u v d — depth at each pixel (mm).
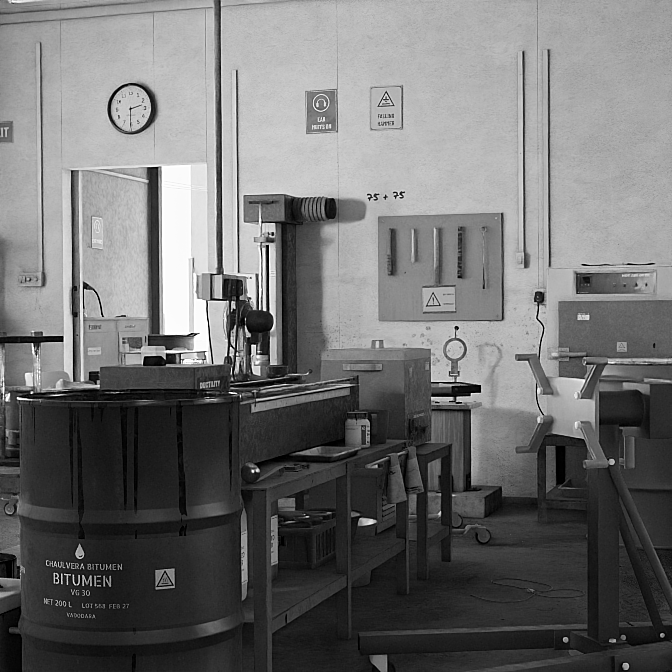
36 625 3394
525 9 7859
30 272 8809
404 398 5654
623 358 6903
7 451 4384
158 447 3315
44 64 8795
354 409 5369
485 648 4042
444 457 6050
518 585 5503
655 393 3906
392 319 8111
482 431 7978
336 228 8224
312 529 4671
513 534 6802
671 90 7622
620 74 7704
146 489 3307
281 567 4710
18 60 8852
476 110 7955
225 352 8454
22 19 8804
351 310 8205
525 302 7889
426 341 8069
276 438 4524
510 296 7914
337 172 8216
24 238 8862
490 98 7929
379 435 5171
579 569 5843
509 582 5567
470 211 7976
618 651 3790
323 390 4995
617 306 7021
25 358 8875
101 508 3299
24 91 8842
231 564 3487
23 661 3479
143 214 12153
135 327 10385
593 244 7766
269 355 8048
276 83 8322
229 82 8414
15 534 6918
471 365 7991
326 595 4382
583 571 5796
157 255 12232
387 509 6108
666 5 7622
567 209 7807
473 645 4038
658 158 7650
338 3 8195
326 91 8222
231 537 3487
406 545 5327
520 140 7865
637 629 4092
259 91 8356
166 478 3325
